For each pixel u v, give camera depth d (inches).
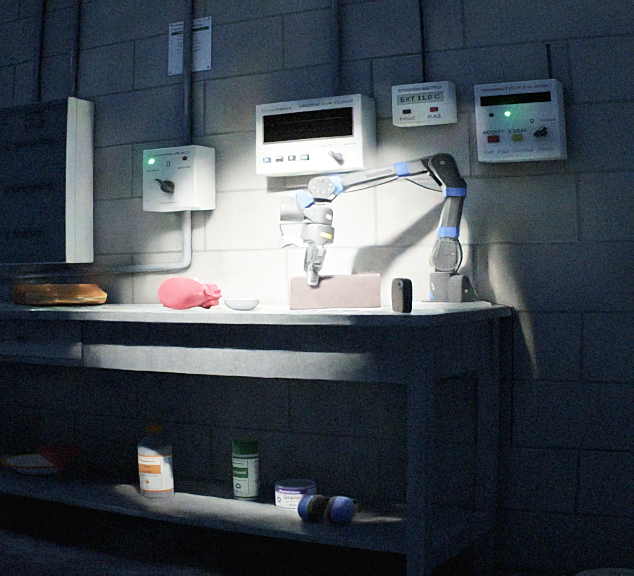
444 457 92.12
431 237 92.54
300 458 99.83
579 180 85.44
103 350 88.95
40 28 116.60
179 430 107.28
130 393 110.56
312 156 94.76
